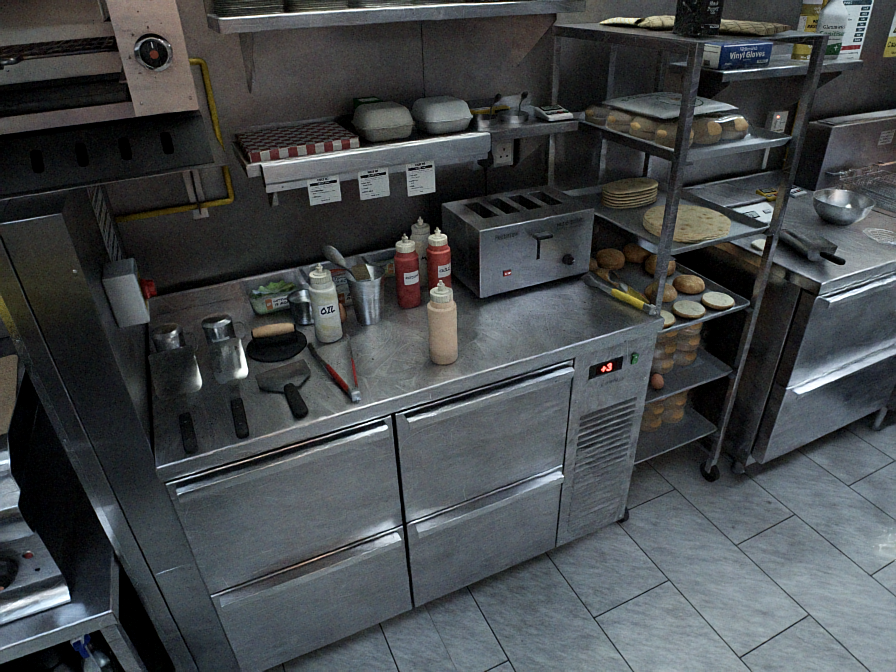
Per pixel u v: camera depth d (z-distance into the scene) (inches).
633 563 77.90
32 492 43.31
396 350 58.15
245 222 66.75
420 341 59.46
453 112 61.60
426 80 68.03
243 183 64.68
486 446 60.05
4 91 49.62
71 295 38.68
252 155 54.76
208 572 52.16
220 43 57.50
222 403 51.54
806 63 80.50
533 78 73.61
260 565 54.44
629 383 65.72
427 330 61.24
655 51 79.32
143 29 41.01
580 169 83.12
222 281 68.75
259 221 67.38
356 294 60.36
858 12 91.94
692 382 78.68
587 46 74.69
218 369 54.74
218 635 59.12
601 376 63.07
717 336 85.29
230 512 50.12
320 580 58.84
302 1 51.80
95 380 41.98
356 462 53.59
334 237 72.20
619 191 75.34
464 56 68.60
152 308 64.81
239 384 53.90
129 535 49.11
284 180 55.59
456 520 61.40
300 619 60.30
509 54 70.81
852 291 70.94
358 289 59.84
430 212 76.25
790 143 64.19
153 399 52.23
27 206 37.57
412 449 55.82
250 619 57.20
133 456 46.02
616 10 74.04
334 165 56.97
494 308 64.85
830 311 72.40
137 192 60.50
